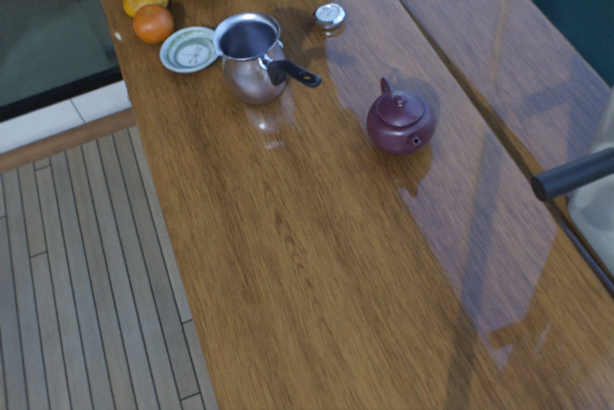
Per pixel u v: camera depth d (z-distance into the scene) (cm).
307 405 69.5
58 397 164.1
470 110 88.9
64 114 209.8
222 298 77.7
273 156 88.6
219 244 81.9
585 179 58.0
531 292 73.4
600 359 68.4
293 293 76.9
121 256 185.0
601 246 77.0
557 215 85.2
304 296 76.5
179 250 82.1
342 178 85.2
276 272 78.7
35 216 196.6
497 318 72.2
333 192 84.2
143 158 204.1
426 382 69.3
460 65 101.7
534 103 95.8
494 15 106.9
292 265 79.0
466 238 78.2
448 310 73.4
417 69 94.2
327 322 74.4
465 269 76.0
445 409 67.5
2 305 180.9
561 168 58.3
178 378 163.0
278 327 74.8
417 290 75.2
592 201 75.2
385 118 80.9
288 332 74.3
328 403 69.3
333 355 72.2
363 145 87.8
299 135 90.1
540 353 69.5
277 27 87.5
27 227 194.7
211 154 90.1
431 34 106.2
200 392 160.4
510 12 106.8
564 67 99.0
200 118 94.1
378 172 85.0
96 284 180.9
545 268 74.8
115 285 180.0
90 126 214.4
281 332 74.4
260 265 79.5
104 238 189.1
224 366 73.0
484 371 69.2
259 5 106.2
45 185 202.8
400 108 80.5
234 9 106.4
